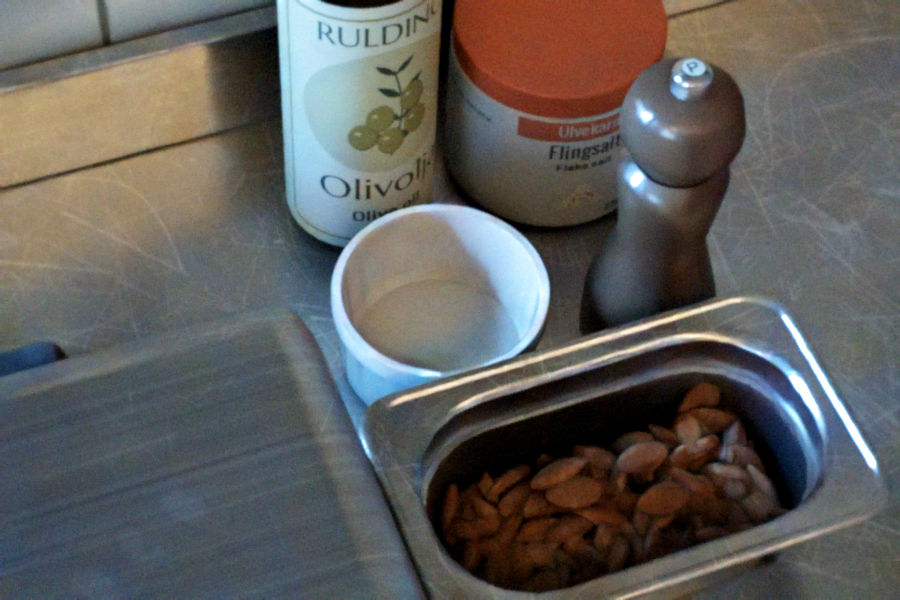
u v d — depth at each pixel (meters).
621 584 0.695
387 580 0.608
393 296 0.837
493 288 0.836
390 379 0.773
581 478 0.748
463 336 0.826
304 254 0.856
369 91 0.763
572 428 0.774
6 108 0.833
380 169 0.802
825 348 0.836
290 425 0.637
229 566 0.606
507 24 0.824
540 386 0.748
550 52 0.815
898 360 0.834
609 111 0.815
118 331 0.828
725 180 0.748
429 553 0.699
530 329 0.781
